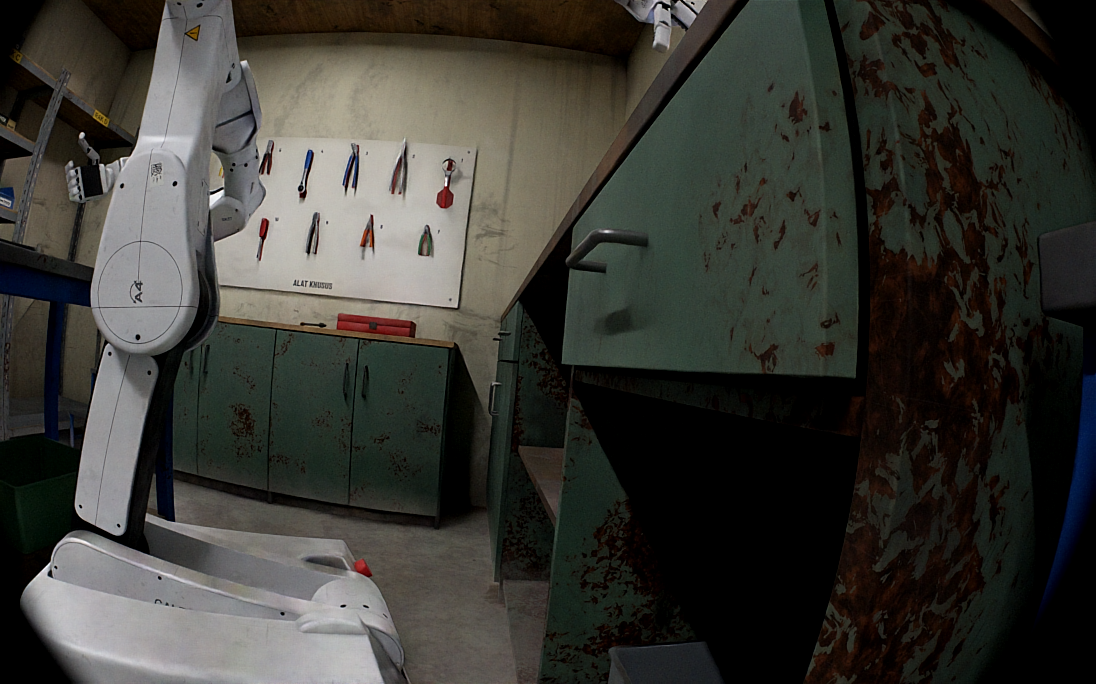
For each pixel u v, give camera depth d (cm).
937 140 13.9
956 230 13.7
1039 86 15.9
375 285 259.6
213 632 47.3
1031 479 13.7
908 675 12.5
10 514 59.3
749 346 20.5
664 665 60.5
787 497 70.7
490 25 263.7
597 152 279.5
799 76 16.9
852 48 15.6
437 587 153.3
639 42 259.5
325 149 261.2
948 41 14.7
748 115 21.4
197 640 44.2
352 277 258.5
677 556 68.2
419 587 151.2
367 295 258.8
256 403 206.5
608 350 44.2
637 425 68.9
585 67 282.9
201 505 179.8
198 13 53.1
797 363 16.8
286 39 264.2
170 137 56.0
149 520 62.1
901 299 13.6
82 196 77.9
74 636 32.7
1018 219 14.4
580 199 64.1
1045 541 13.8
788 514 70.6
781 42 18.1
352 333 214.4
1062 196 15.3
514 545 149.5
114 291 48.8
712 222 25.2
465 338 264.5
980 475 13.3
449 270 264.4
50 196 205.4
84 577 44.0
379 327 225.9
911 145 13.7
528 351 154.2
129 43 239.4
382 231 261.9
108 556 46.4
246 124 87.2
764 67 19.7
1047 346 14.3
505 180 272.6
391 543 187.8
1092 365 9.8
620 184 45.2
